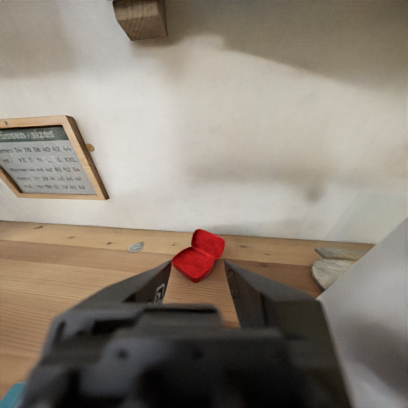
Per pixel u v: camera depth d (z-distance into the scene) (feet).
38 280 0.556
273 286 0.213
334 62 0.435
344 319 0.229
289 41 0.423
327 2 0.376
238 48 0.444
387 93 0.459
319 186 0.660
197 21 0.423
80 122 0.633
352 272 0.245
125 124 0.614
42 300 0.477
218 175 0.693
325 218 0.755
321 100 0.489
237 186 0.714
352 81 0.453
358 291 0.216
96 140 0.671
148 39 0.458
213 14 0.412
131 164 0.719
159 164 0.700
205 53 0.459
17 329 0.396
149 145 0.653
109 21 0.446
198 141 0.616
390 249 0.189
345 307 0.232
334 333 0.244
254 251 0.724
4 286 0.531
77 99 0.582
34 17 0.462
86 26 0.459
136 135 0.634
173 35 0.446
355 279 0.229
